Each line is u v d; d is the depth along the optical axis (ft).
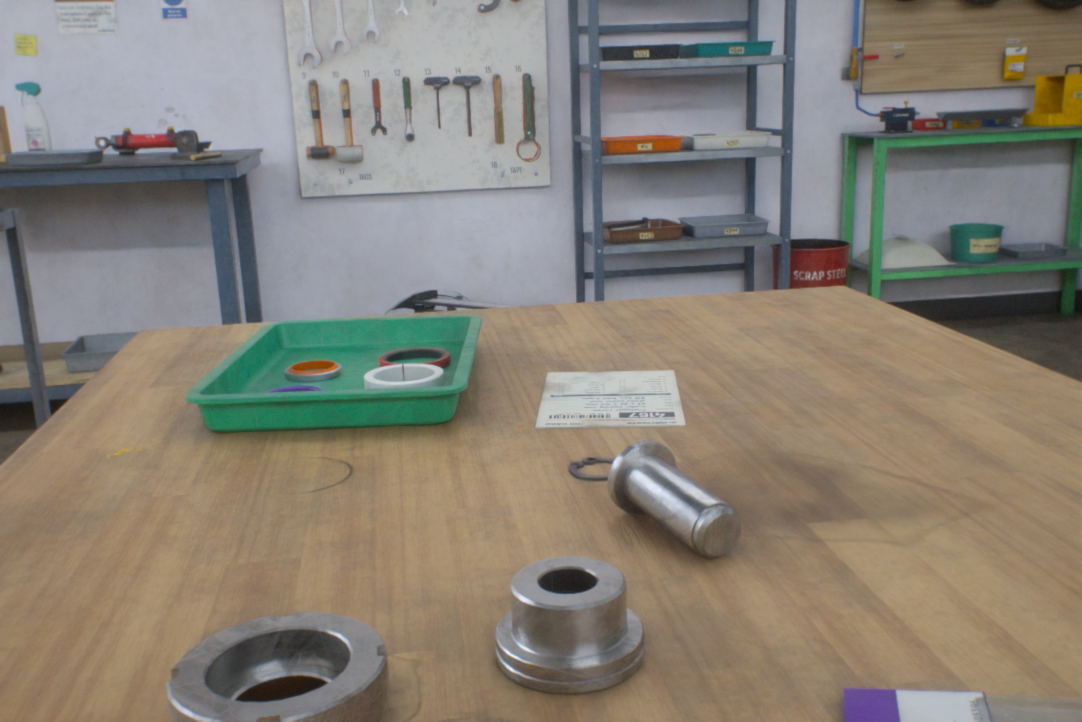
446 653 1.489
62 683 1.455
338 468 2.244
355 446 2.381
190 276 14.324
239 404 2.474
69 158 11.505
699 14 14.491
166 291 14.325
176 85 13.744
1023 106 15.466
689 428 2.421
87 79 13.579
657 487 1.825
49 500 2.126
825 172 15.267
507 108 14.299
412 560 1.789
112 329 14.340
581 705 1.353
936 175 15.520
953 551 1.754
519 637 1.425
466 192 14.593
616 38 14.404
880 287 15.802
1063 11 15.154
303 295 14.599
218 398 2.446
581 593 1.407
